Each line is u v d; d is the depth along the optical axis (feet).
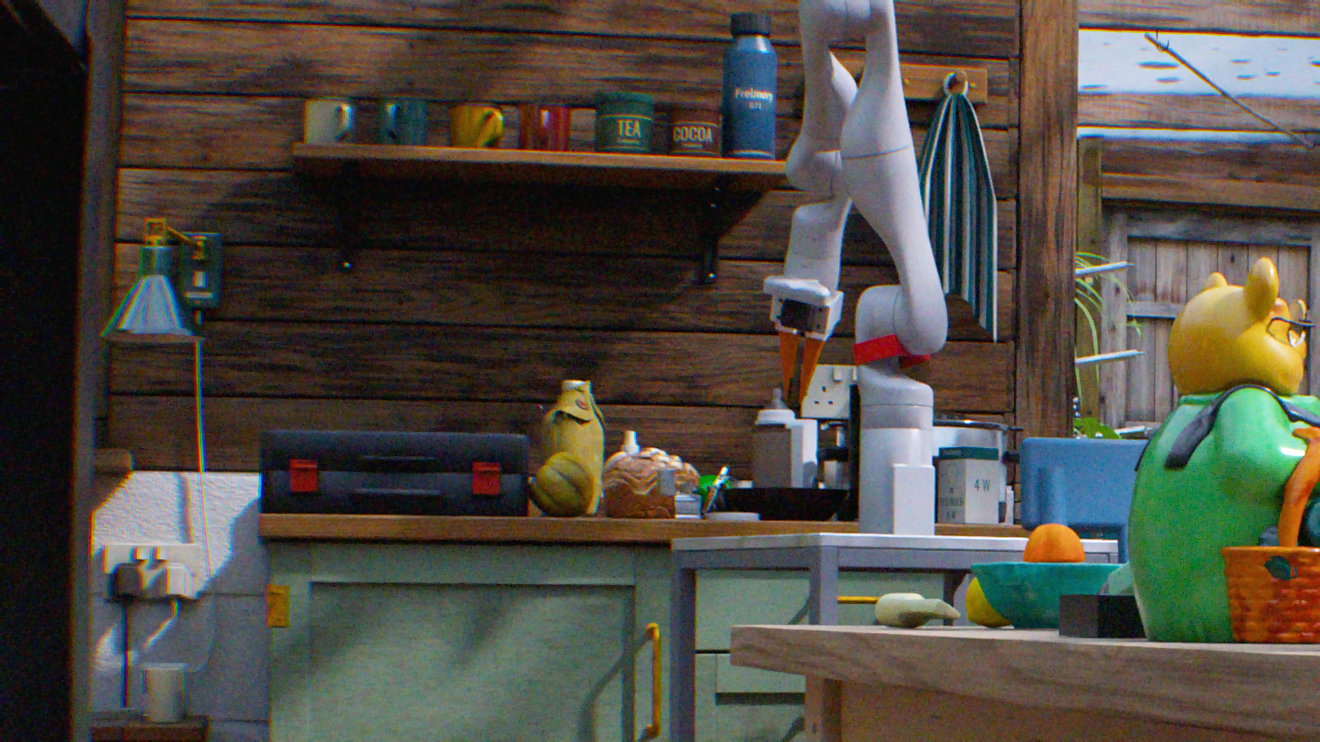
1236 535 4.210
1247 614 4.189
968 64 14.330
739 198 13.953
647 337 13.816
